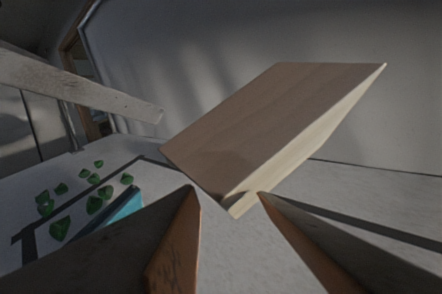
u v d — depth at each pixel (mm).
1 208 316
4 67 66
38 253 198
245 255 152
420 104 197
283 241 158
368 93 223
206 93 404
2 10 1151
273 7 277
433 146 197
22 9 1182
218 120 83
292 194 213
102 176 369
